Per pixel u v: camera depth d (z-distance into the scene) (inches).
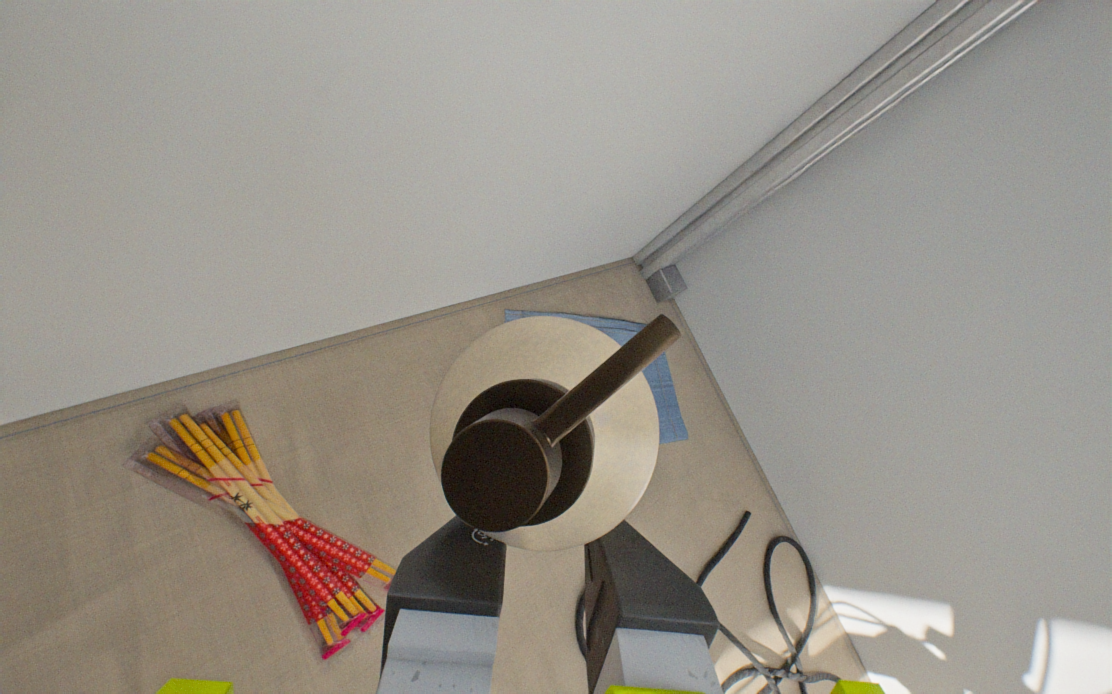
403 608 3.83
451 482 2.81
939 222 15.27
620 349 2.97
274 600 12.97
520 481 2.78
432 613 3.84
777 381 22.05
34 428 11.88
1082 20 11.72
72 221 6.84
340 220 9.86
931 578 18.96
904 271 16.49
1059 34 12.09
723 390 24.92
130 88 5.45
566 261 20.49
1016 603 16.76
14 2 4.28
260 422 14.31
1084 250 12.86
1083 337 13.38
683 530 20.57
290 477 14.18
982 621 17.87
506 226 14.03
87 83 5.20
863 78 14.52
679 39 9.23
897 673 21.53
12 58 4.67
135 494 12.36
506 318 19.90
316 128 7.25
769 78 12.60
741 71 11.55
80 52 4.89
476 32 6.90
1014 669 17.47
